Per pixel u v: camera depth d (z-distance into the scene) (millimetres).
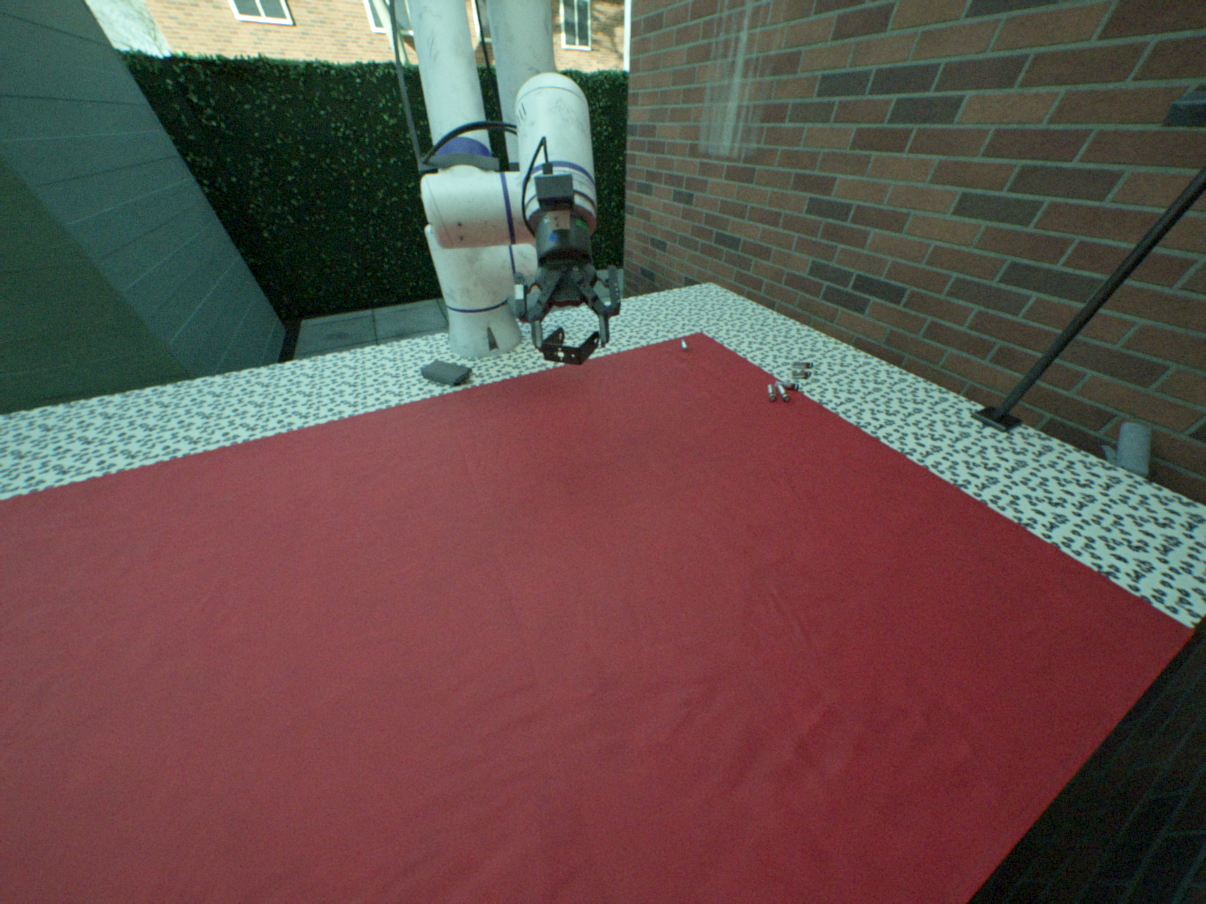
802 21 1448
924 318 1393
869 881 307
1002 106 1076
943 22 1127
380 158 3132
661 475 655
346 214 3272
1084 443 1135
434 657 436
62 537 566
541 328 505
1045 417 1192
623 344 1037
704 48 1853
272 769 363
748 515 589
